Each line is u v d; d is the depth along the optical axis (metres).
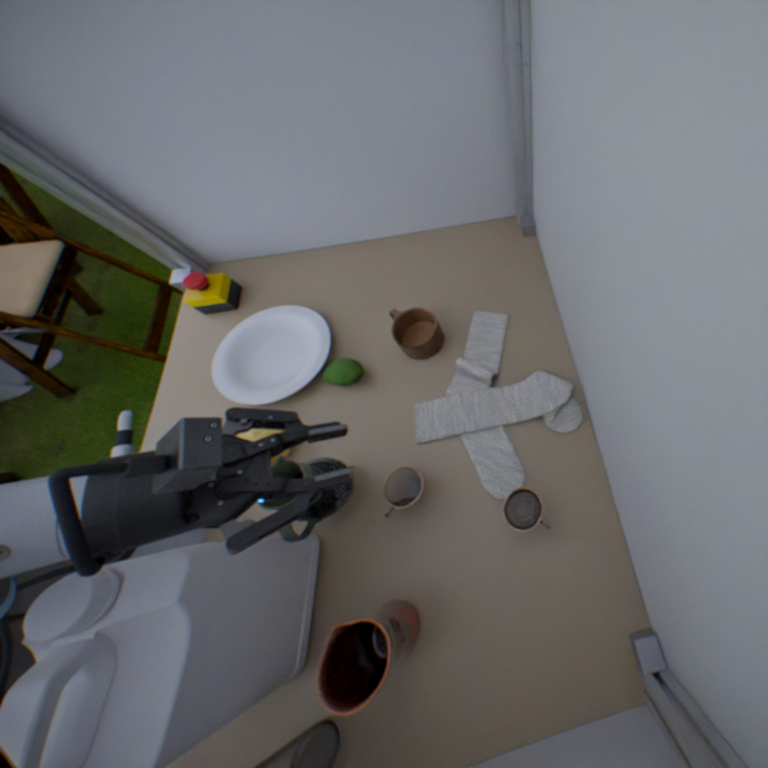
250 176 0.723
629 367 0.429
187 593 0.387
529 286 0.863
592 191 0.433
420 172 0.791
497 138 0.762
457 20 0.579
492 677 0.548
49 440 1.555
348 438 0.702
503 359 0.779
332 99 0.636
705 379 0.266
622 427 0.509
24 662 0.407
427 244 0.919
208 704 0.401
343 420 0.718
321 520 0.582
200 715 0.392
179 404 0.732
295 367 0.759
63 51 0.537
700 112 0.214
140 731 0.355
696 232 0.241
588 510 0.648
